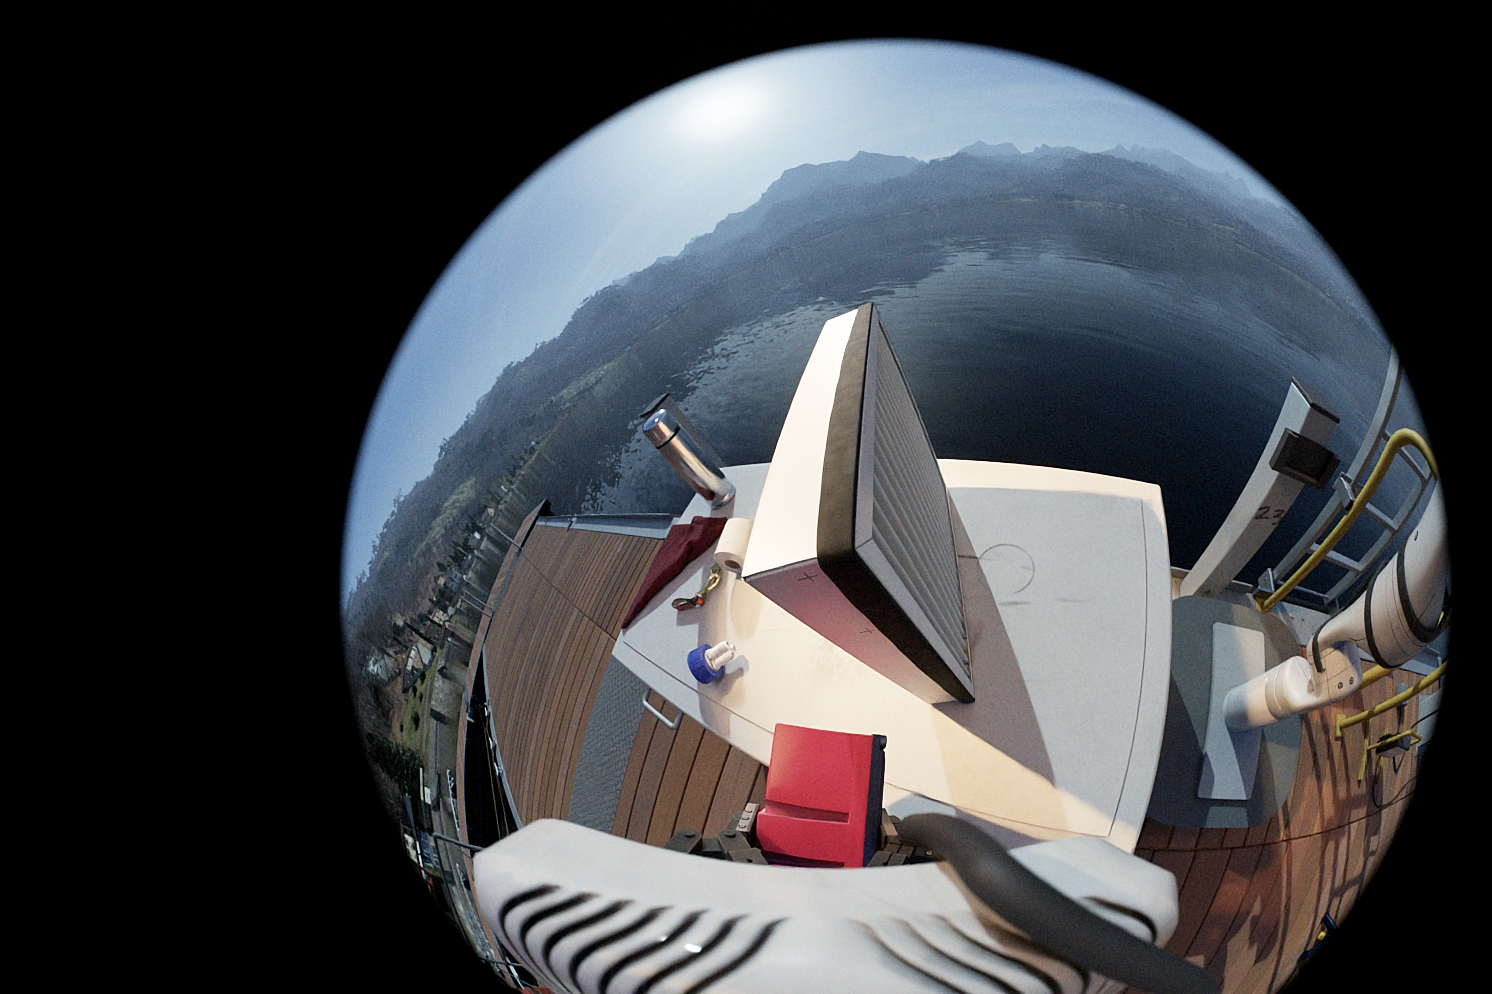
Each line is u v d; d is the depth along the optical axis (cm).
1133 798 25.9
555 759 126.6
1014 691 35.2
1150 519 39.1
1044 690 34.2
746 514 62.8
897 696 38.7
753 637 48.5
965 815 30.7
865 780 15.9
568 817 104.3
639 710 120.8
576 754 122.5
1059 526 42.5
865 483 13.9
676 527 68.4
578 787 111.5
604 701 130.8
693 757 104.0
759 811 15.6
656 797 100.1
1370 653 8.1
